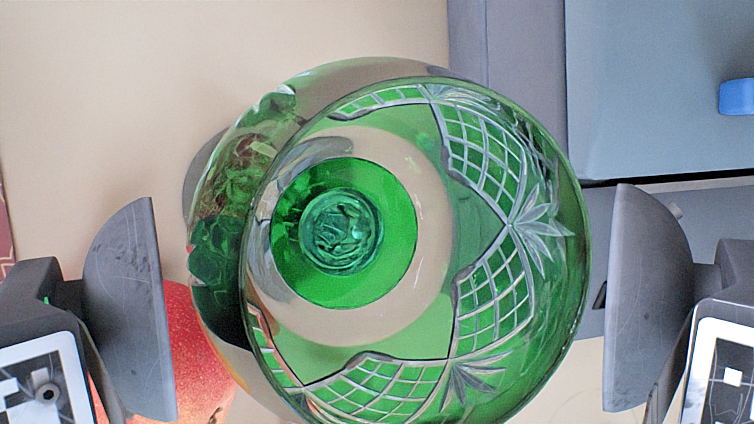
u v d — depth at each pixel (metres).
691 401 0.081
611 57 0.210
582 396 0.366
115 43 0.274
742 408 0.078
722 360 0.079
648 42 0.214
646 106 0.216
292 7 0.297
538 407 0.357
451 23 0.310
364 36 0.309
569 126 0.226
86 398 0.083
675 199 0.248
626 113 0.214
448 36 0.316
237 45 0.290
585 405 0.367
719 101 0.225
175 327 0.232
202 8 0.284
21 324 0.079
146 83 0.279
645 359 0.096
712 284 0.103
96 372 0.090
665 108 0.219
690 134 0.227
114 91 0.276
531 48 0.245
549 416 0.360
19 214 0.268
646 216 0.101
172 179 0.286
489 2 0.273
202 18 0.285
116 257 0.099
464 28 0.298
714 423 0.080
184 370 0.226
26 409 0.078
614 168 0.222
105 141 0.276
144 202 0.108
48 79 0.267
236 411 0.303
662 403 0.079
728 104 0.221
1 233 0.265
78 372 0.082
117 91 0.276
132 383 0.099
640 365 0.097
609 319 0.095
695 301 0.102
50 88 0.268
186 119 0.286
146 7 0.277
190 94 0.286
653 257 0.097
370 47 0.310
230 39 0.289
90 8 0.270
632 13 0.211
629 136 0.218
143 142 0.281
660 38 0.215
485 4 0.281
